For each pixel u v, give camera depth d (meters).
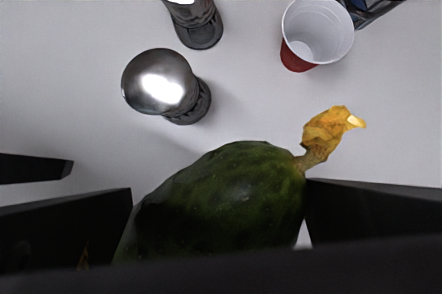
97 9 0.370
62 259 0.059
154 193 0.101
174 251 0.083
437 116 0.385
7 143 0.308
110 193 0.082
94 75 0.343
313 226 0.093
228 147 0.098
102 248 0.078
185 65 0.227
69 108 0.327
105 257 0.080
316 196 0.091
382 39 0.412
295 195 0.085
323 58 0.340
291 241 0.084
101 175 0.310
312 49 0.386
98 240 0.075
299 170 0.091
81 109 0.329
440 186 0.355
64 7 0.365
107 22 0.366
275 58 0.381
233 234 0.079
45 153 0.310
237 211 0.079
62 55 0.345
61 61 0.343
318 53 0.369
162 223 0.087
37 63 0.339
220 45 0.376
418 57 0.411
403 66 0.403
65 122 0.322
